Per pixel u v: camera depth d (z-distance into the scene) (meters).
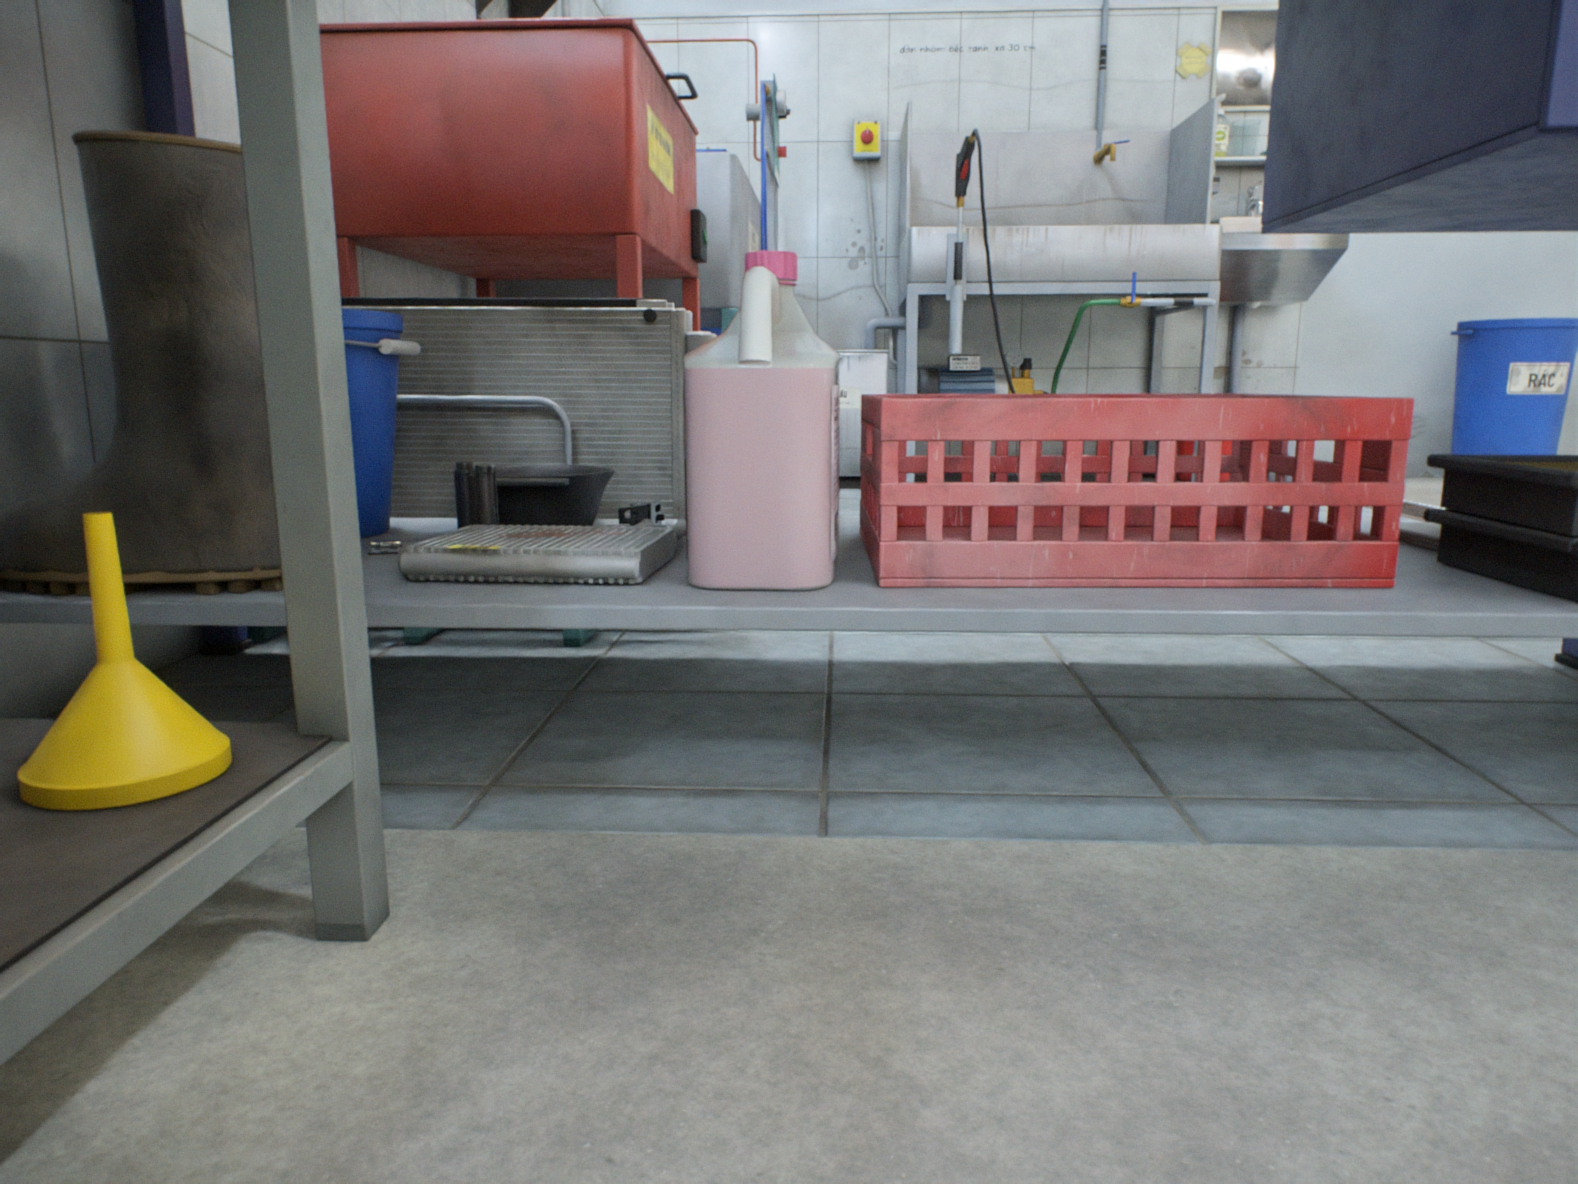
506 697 1.223
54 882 0.467
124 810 0.545
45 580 0.885
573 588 0.918
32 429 1.130
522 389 1.422
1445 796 0.926
